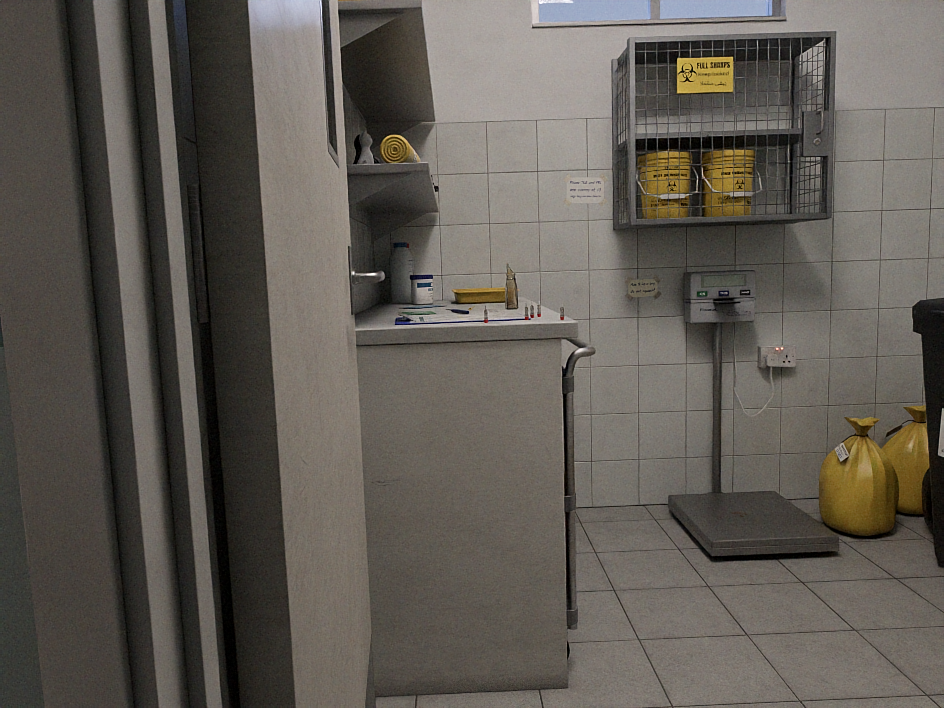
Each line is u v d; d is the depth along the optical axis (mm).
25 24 375
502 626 1719
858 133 2857
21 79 378
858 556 2440
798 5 2793
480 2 2767
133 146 426
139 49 429
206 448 531
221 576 930
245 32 509
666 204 2653
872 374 2977
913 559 2402
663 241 2892
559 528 1693
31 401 399
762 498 2820
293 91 714
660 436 2989
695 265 2907
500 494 1680
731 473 3015
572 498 1742
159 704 434
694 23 2793
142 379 427
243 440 543
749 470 3015
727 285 2804
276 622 562
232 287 529
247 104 515
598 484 3008
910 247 2916
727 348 2950
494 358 1641
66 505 406
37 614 414
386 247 2872
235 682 970
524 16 2777
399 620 1712
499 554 1697
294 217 683
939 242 2916
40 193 385
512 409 1656
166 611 449
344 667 948
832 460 2676
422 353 1636
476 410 1654
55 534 408
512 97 2812
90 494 406
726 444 2999
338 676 875
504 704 1688
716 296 2809
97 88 389
